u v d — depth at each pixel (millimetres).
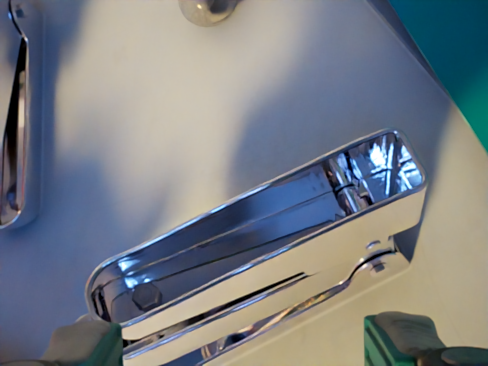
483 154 269
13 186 341
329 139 293
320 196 242
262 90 310
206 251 238
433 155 276
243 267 216
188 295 218
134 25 344
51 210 331
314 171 227
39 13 363
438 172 273
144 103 330
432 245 266
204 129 315
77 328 158
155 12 342
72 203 328
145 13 344
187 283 235
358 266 252
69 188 331
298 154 296
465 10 275
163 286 235
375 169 240
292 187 230
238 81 315
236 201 224
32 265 326
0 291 328
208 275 235
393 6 286
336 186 240
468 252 261
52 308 316
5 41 337
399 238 271
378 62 295
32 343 315
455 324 256
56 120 345
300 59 308
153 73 333
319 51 306
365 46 299
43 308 318
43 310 318
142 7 346
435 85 283
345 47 302
